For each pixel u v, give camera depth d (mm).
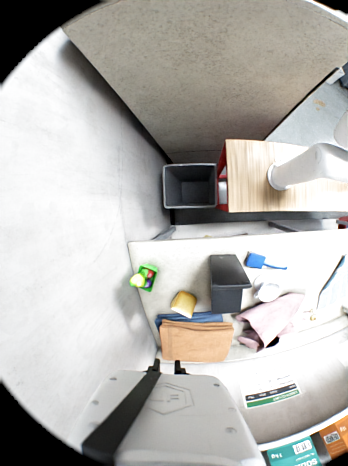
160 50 175
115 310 404
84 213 312
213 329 538
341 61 133
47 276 183
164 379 80
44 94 102
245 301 628
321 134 1270
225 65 246
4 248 95
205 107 458
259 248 573
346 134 183
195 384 79
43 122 133
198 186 1359
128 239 559
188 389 71
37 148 141
